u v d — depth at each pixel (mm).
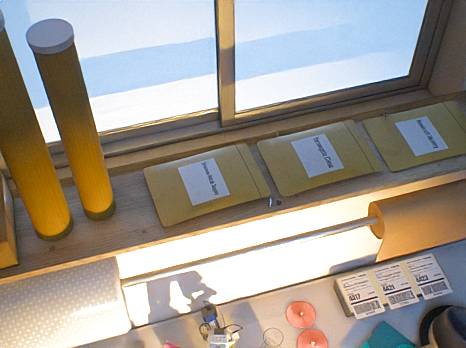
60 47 971
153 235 1292
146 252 1740
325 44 1552
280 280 2086
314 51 1559
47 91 1048
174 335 2004
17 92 996
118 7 1341
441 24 1602
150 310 1984
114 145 1615
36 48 968
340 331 2009
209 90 1597
